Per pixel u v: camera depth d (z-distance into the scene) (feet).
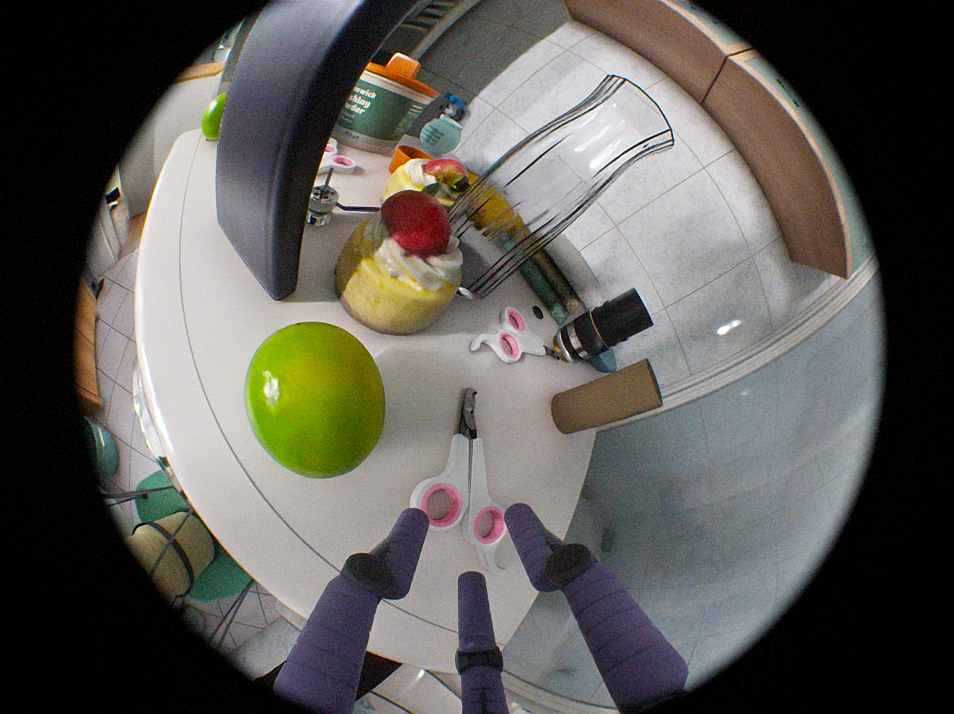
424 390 0.430
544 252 0.932
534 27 0.479
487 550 0.318
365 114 0.475
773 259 0.561
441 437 0.408
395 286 0.334
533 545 0.177
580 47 0.506
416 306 0.371
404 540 0.186
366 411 0.197
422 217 0.309
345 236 0.443
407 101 0.488
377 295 0.340
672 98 0.471
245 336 0.237
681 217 0.909
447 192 0.548
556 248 0.846
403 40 0.809
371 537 0.243
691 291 1.066
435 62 0.964
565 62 0.653
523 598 0.310
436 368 0.471
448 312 0.564
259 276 0.252
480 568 0.311
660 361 1.375
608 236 1.243
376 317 0.371
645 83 0.502
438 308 0.415
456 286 0.433
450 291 0.413
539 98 0.932
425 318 0.415
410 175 0.491
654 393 0.450
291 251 0.233
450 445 0.412
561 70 0.714
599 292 1.004
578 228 1.324
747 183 0.479
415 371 0.435
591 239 1.313
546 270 0.906
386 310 0.358
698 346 1.158
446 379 0.475
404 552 0.166
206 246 0.194
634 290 0.630
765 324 0.749
